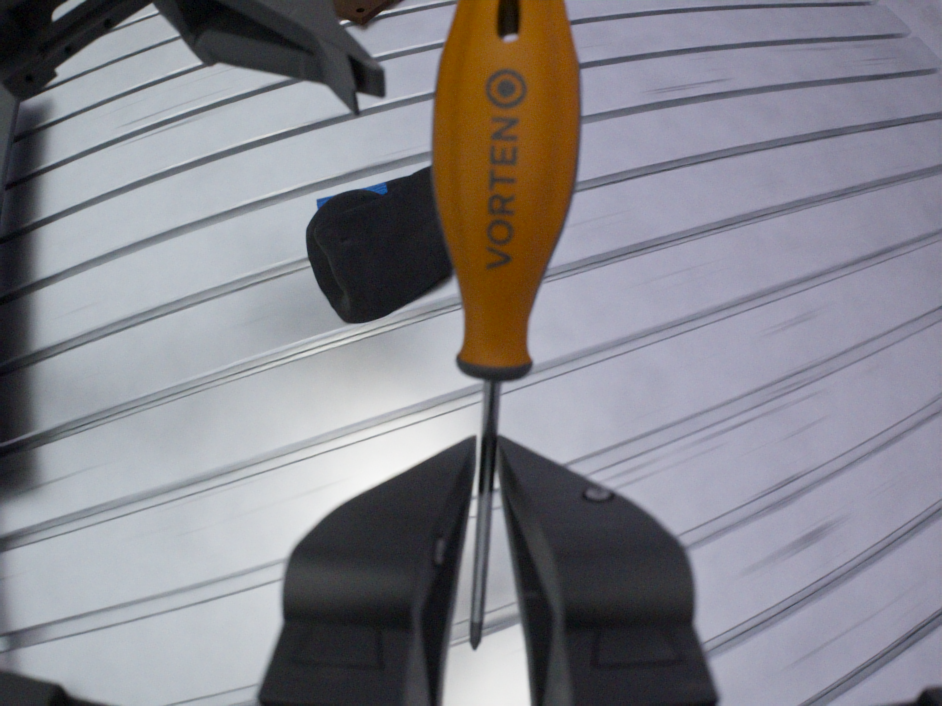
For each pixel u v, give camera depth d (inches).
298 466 10.39
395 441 10.59
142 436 10.55
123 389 10.92
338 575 2.69
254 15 4.39
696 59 14.92
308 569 2.72
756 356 11.30
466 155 3.97
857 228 12.70
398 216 12.11
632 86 14.31
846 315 11.72
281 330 11.44
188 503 10.08
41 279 12.03
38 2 4.88
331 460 10.44
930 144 14.18
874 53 15.83
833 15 16.57
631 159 13.27
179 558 9.68
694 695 2.19
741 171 13.24
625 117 13.83
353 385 11.00
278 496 10.17
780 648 9.08
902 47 16.16
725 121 13.93
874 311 11.78
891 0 19.42
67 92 14.55
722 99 14.27
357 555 2.78
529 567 4.27
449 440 10.61
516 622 9.41
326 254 10.97
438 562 3.28
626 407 10.87
